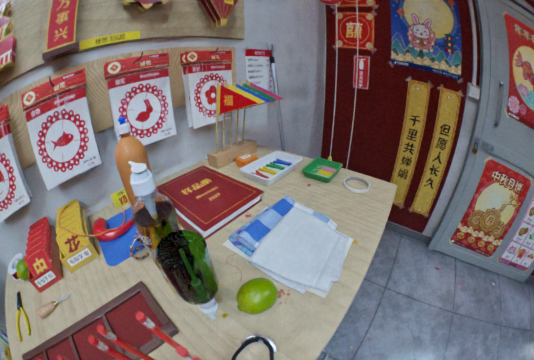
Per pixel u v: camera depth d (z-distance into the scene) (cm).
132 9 36.4
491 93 63.1
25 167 26.2
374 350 74.5
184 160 75.5
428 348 63.7
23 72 17.1
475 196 94.5
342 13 110.1
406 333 78.0
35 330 11.3
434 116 103.7
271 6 79.7
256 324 26.7
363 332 86.2
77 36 27.3
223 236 44.4
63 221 33.4
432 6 66.2
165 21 47.1
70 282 26.6
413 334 75.8
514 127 57.2
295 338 24.3
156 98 51.3
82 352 14.2
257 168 73.5
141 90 46.6
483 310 65.4
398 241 146.0
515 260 68.3
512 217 71.0
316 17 111.9
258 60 87.7
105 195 52.7
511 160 65.0
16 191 21.6
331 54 132.6
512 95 50.6
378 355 71.1
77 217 36.7
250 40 79.5
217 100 65.1
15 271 17.9
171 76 58.1
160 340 21.2
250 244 39.8
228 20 65.1
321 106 154.5
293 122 129.0
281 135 108.6
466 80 76.6
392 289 108.2
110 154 51.1
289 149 134.9
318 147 171.8
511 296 57.1
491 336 43.4
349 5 103.4
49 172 30.5
